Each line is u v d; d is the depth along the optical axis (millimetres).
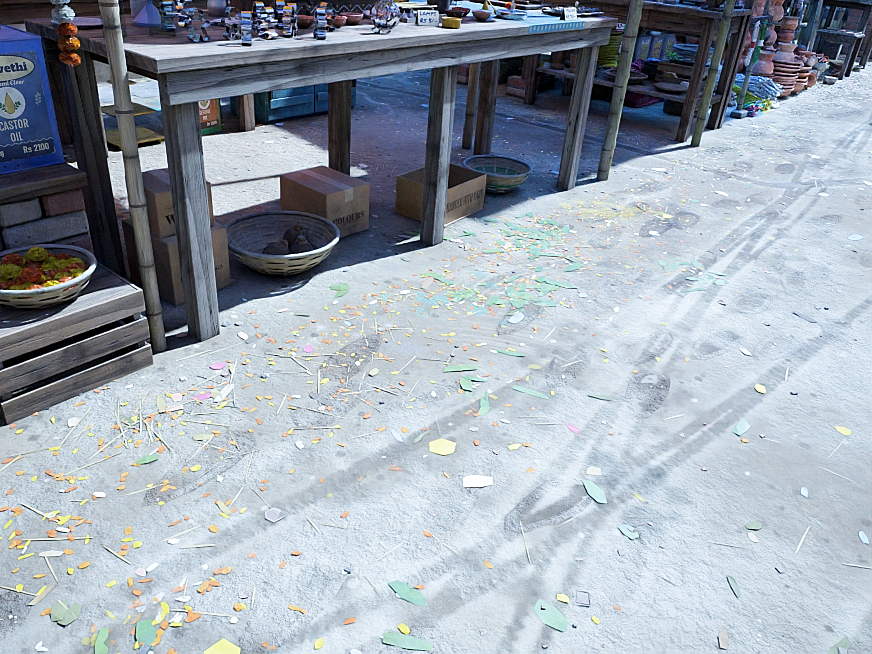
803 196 3783
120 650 1213
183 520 1481
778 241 3166
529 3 3323
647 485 1685
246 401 1854
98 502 1506
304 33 2101
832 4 7773
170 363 1979
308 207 2786
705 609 1380
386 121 4508
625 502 1628
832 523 1615
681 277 2744
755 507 1643
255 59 1817
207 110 3913
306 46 1926
